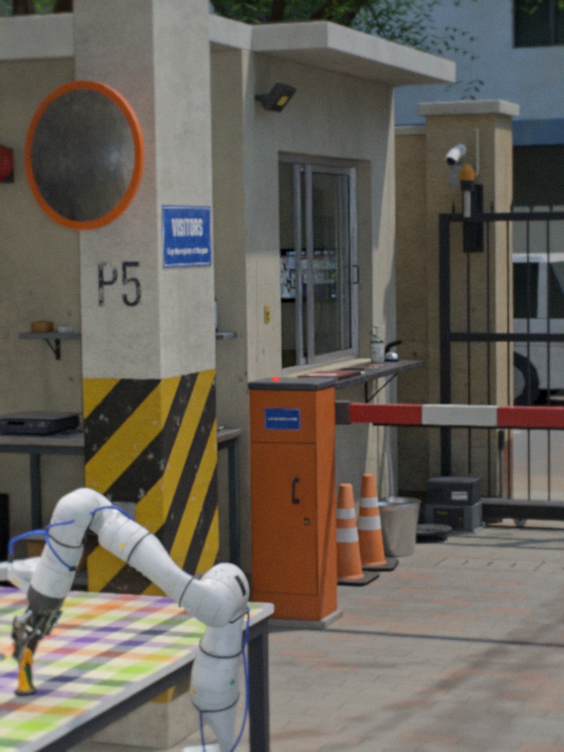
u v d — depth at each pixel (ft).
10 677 11.874
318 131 28.349
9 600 14.394
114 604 14.172
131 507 18.771
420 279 33.546
